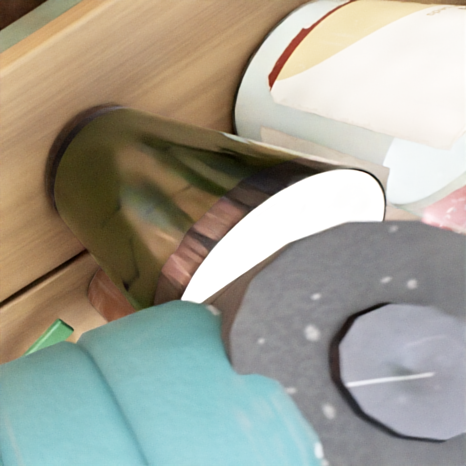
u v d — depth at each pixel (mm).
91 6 221
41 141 242
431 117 196
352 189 158
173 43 242
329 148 232
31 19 243
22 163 244
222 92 272
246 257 155
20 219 263
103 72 235
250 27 256
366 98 214
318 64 232
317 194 152
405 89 203
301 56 239
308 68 235
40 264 289
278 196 144
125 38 230
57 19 227
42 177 254
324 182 150
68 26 218
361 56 219
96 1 223
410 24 213
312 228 160
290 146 252
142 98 252
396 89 206
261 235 152
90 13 219
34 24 237
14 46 226
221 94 272
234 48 259
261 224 149
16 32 240
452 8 212
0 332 309
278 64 248
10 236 267
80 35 221
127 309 281
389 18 221
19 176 248
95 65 231
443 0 301
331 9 242
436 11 213
